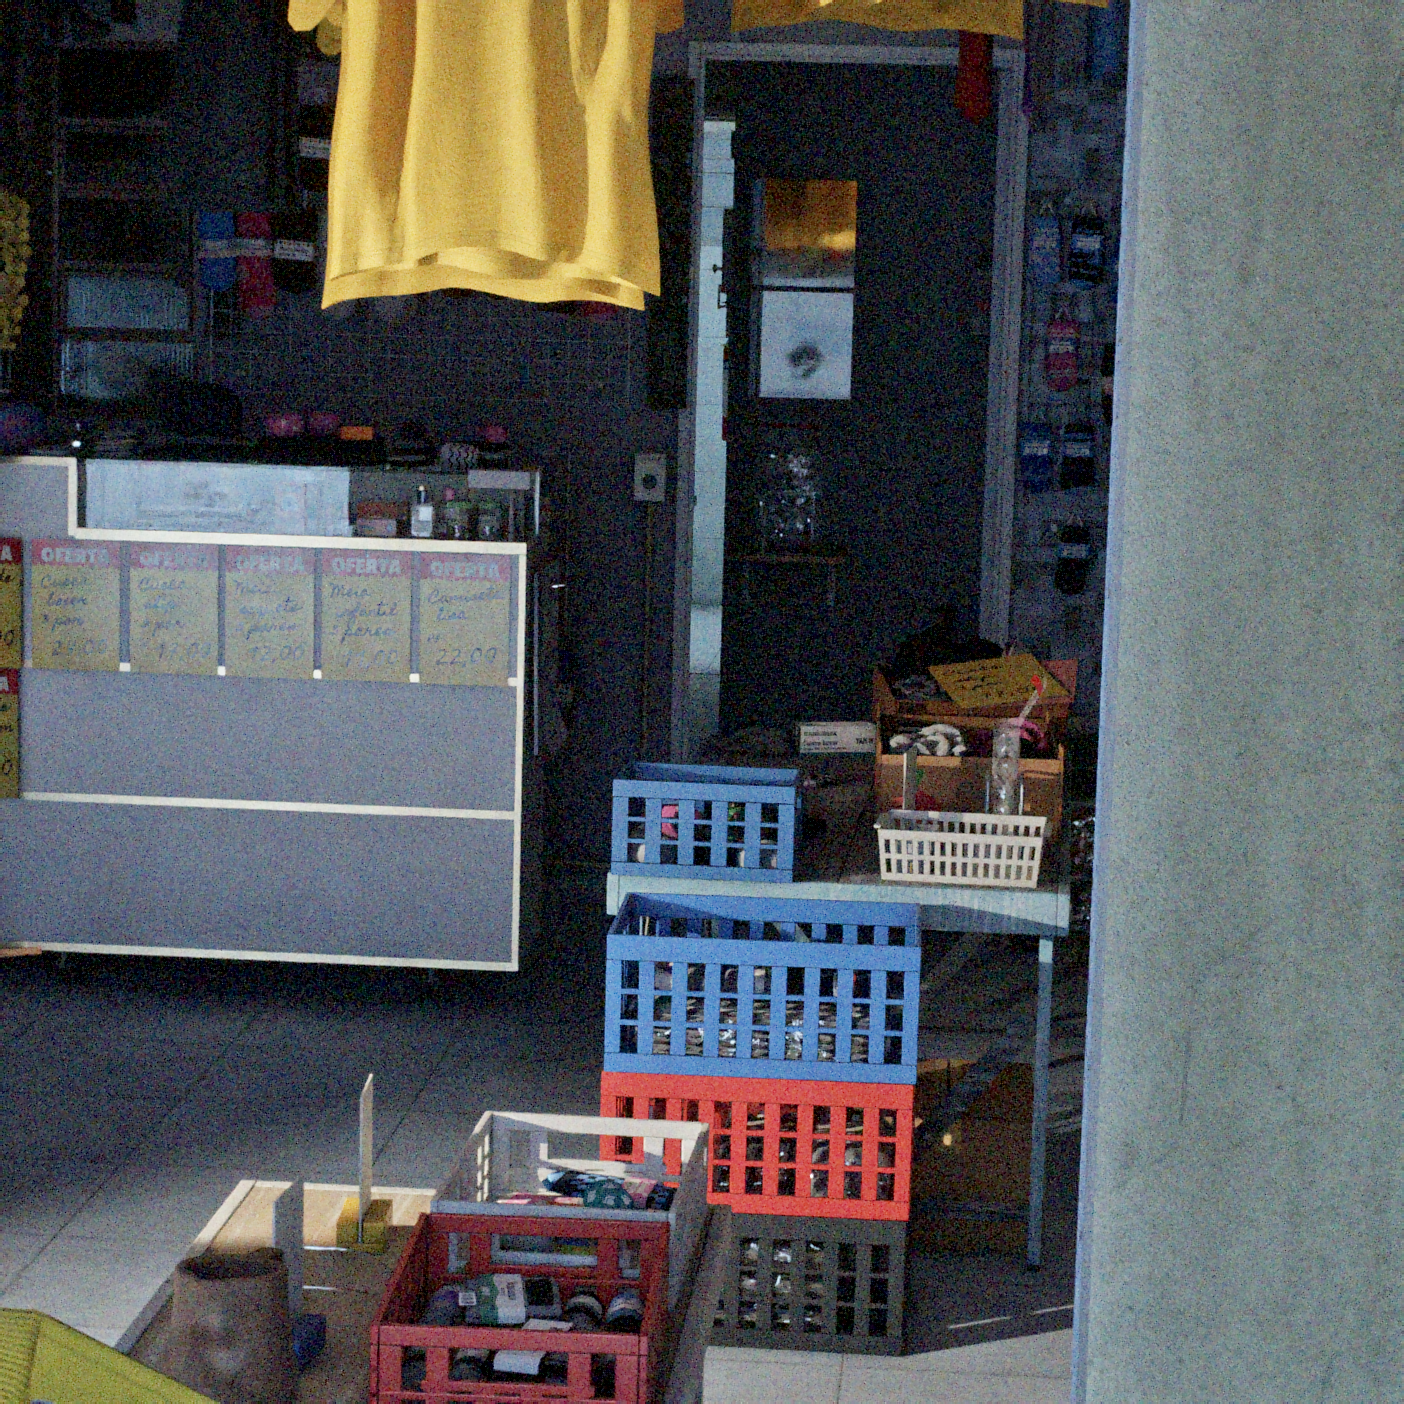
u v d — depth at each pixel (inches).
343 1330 141.91
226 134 286.63
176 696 292.80
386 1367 129.54
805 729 270.55
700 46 328.06
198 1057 274.75
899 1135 205.27
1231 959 83.38
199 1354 125.91
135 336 337.87
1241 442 81.66
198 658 291.98
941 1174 227.77
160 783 293.97
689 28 328.16
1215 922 83.29
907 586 383.18
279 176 286.02
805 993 204.56
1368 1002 83.25
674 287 329.98
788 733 273.31
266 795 293.35
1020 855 227.20
